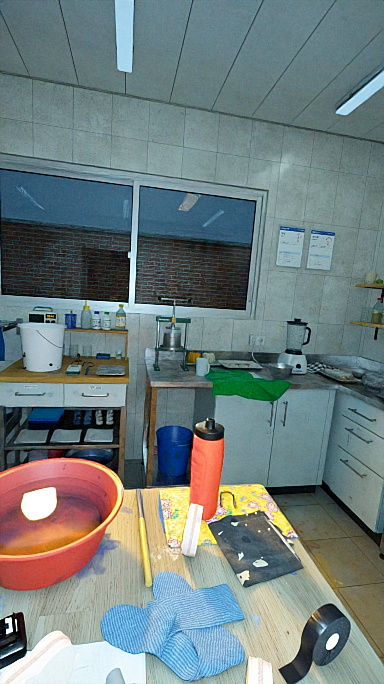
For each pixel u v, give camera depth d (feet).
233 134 7.583
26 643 1.623
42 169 7.199
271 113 7.339
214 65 5.940
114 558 2.252
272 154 7.826
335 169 8.176
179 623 1.803
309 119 7.472
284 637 1.806
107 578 2.094
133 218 7.614
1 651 1.570
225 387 6.429
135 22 5.113
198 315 8.267
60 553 1.830
